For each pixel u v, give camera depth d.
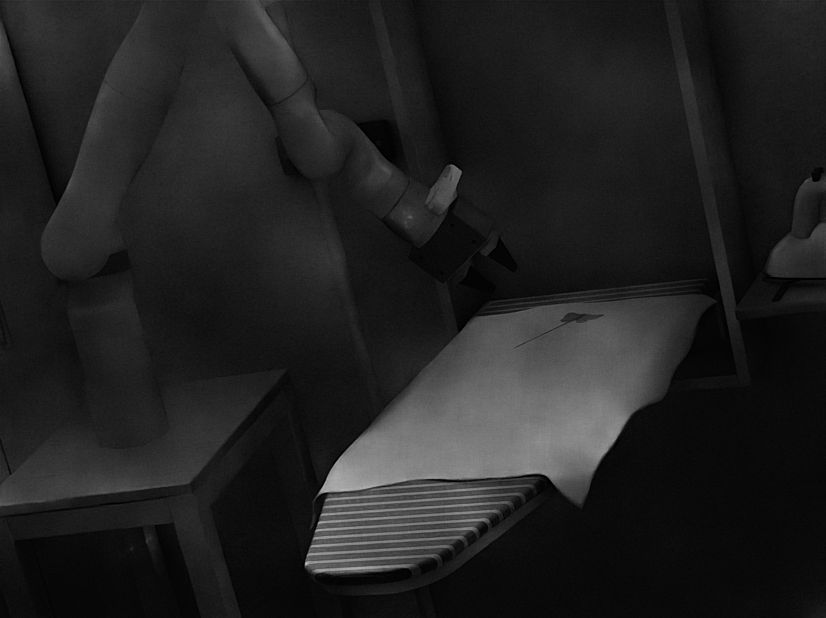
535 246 3.398
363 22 3.369
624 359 3.032
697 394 3.405
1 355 3.502
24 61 3.605
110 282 3.173
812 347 3.310
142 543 3.504
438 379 3.132
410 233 3.136
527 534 3.605
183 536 3.047
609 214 3.335
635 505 3.515
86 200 3.069
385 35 3.237
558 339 3.171
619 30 3.221
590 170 3.319
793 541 3.441
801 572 3.456
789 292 3.128
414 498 2.754
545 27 3.260
